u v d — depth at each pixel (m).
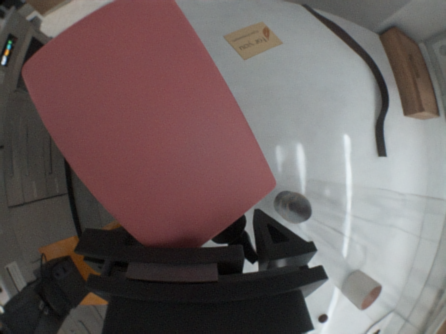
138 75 0.052
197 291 0.050
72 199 1.032
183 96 0.061
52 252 0.221
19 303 0.065
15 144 0.479
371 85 0.289
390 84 0.299
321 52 0.271
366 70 0.287
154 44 0.051
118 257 0.059
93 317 0.767
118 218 0.061
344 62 0.278
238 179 0.079
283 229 0.103
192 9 0.241
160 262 0.060
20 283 0.325
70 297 0.173
